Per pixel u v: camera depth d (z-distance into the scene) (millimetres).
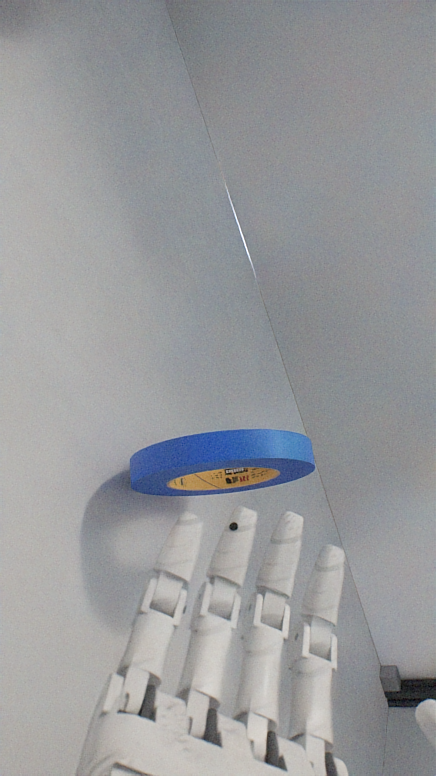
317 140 685
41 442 308
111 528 345
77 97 439
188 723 148
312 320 749
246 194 736
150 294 470
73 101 432
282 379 757
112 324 404
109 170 458
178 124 636
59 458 318
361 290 715
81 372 357
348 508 805
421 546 778
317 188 701
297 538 206
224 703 413
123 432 383
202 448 307
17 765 242
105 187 445
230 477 403
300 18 654
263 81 689
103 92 483
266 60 681
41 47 409
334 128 674
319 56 658
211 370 546
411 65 625
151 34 630
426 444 737
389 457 761
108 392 378
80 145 425
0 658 249
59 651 281
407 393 728
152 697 147
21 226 338
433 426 727
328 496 811
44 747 257
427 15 605
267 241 743
